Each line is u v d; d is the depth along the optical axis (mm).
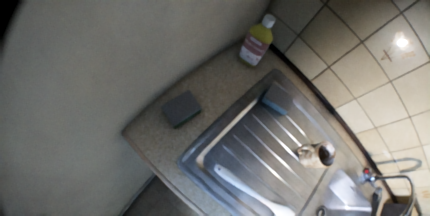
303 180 504
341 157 590
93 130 224
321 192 516
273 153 488
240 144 458
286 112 510
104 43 136
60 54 75
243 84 504
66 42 75
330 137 589
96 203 391
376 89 428
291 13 425
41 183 100
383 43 315
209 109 444
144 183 929
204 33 340
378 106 462
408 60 291
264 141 488
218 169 415
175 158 379
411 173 514
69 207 218
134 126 352
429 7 152
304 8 387
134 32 173
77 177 227
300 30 457
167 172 362
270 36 401
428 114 329
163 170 359
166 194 1030
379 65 369
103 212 500
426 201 515
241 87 498
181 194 363
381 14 262
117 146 356
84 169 247
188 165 385
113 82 207
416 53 260
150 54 246
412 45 255
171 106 371
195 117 423
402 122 425
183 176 376
